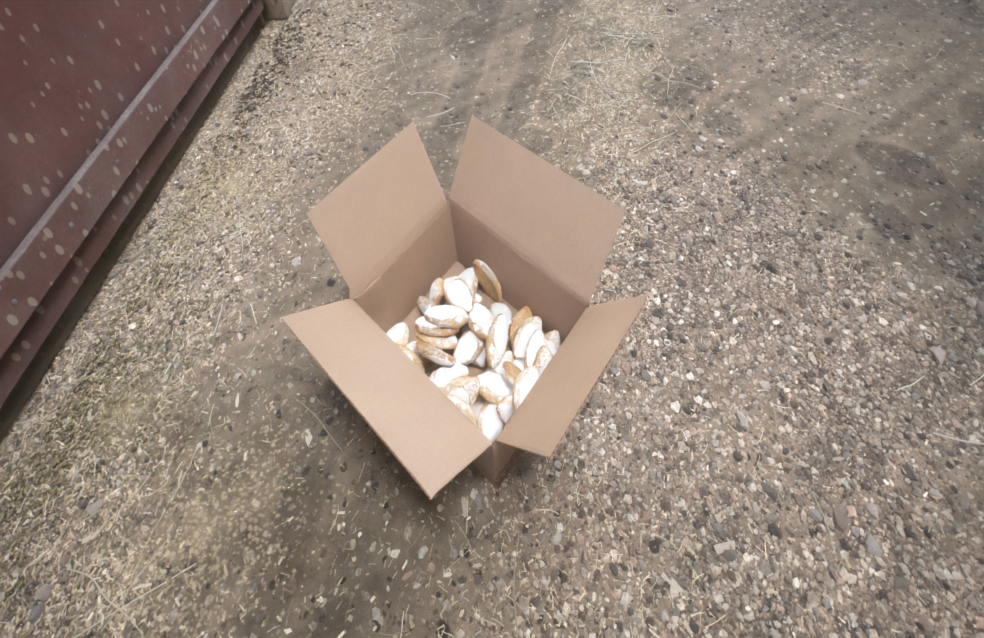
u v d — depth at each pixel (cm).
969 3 124.8
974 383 70.8
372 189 68.9
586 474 67.4
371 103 118.4
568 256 66.5
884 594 57.6
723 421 70.2
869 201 90.9
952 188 91.3
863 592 57.9
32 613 62.1
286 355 81.1
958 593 57.2
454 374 70.1
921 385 71.1
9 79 72.6
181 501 69.1
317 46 134.7
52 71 78.9
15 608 63.1
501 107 114.1
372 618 59.8
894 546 60.3
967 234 85.3
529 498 66.2
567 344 61.0
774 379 73.1
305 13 145.6
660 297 82.4
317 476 69.8
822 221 89.1
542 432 49.8
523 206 70.1
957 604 56.7
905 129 100.9
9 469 73.4
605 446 69.3
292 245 94.6
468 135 74.7
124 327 85.6
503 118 111.8
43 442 75.5
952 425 67.7
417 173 73.7
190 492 69.7
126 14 92.4
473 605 59.8
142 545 66.3
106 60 88.5
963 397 69.8
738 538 61.9
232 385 78.7
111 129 89.5
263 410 75.9
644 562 61.0
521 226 70.5
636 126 107.0
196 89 111.7
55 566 65.6
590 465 68.1
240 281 90.6
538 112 112.2
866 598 57.6
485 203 73.9
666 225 91.0
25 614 62.6
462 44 130.2
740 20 127.7
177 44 105.1
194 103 111.2
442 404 57.7
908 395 70.5
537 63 123.0
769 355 75.3
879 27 121.5
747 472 66.2
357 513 66.6
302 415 75.0
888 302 78.9
